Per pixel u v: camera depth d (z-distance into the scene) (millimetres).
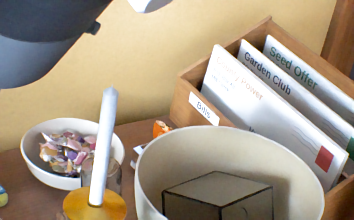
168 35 1016
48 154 882
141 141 988
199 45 1057
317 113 920
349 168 891
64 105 985
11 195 867
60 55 360
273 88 977
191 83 1020
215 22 1049
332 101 956
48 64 360
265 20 1032
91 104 1009
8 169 902
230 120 980
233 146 838
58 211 858
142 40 996
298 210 802
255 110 941
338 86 948
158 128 912
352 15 1179
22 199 864
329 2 1155
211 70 1000
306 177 795
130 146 975
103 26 949
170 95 1080
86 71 974
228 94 978
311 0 1130
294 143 893
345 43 1208
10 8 310
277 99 908
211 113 956
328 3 1155
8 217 837
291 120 893
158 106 1079
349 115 937
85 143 919
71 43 353
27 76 360
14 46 331
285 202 820
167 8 989
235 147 838
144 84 1041
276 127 914
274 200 831
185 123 1009
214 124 955
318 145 863
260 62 990
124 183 915
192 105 988
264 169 835
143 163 779
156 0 286
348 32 1197
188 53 1054
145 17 978
